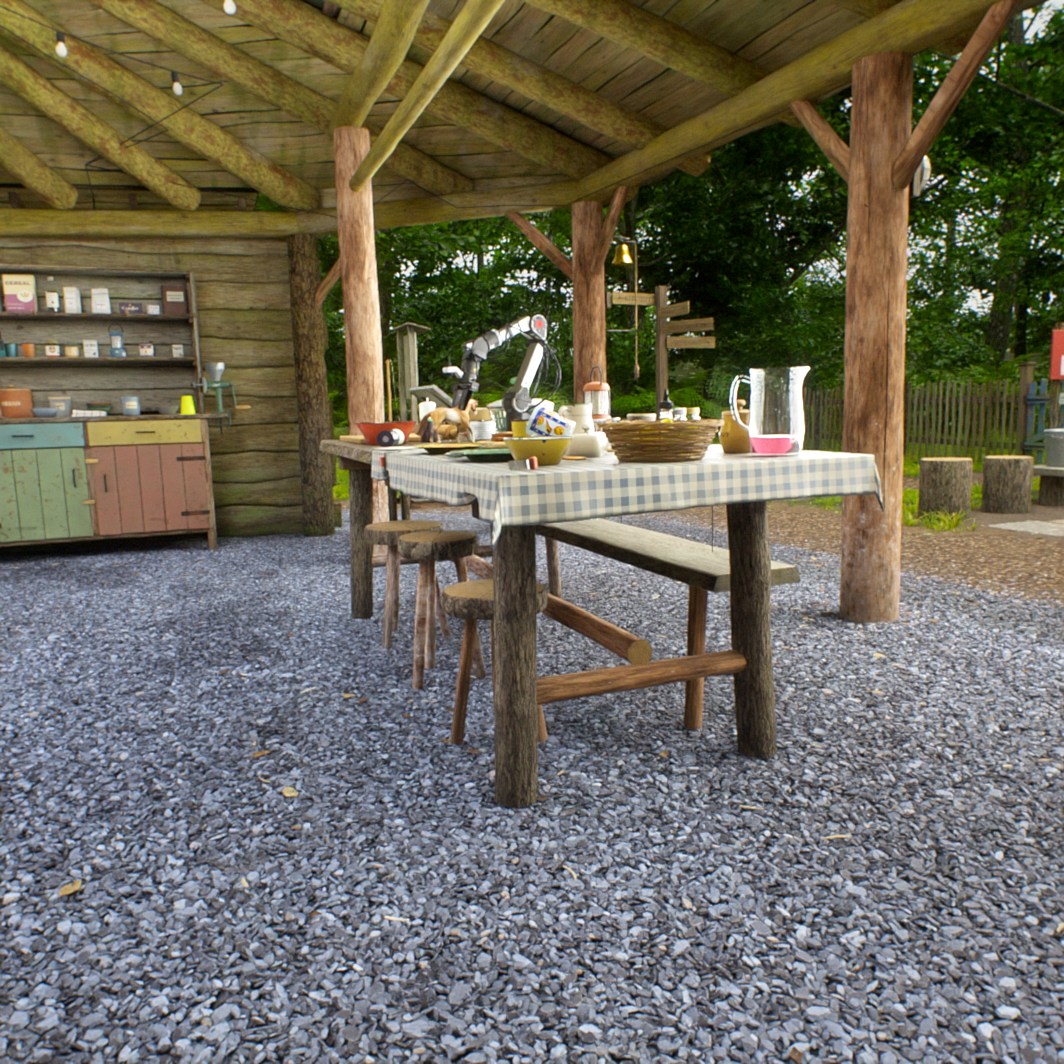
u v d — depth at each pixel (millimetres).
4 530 5135
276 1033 1221
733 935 1412
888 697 2522
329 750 2235
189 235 5587
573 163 5327
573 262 5547
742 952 1371
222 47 4396
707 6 3645
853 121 3187
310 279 5829
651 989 1290
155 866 1679
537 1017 1239
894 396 3244
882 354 3212
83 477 5252
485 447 2558
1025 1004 1241
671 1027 1213
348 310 4790
